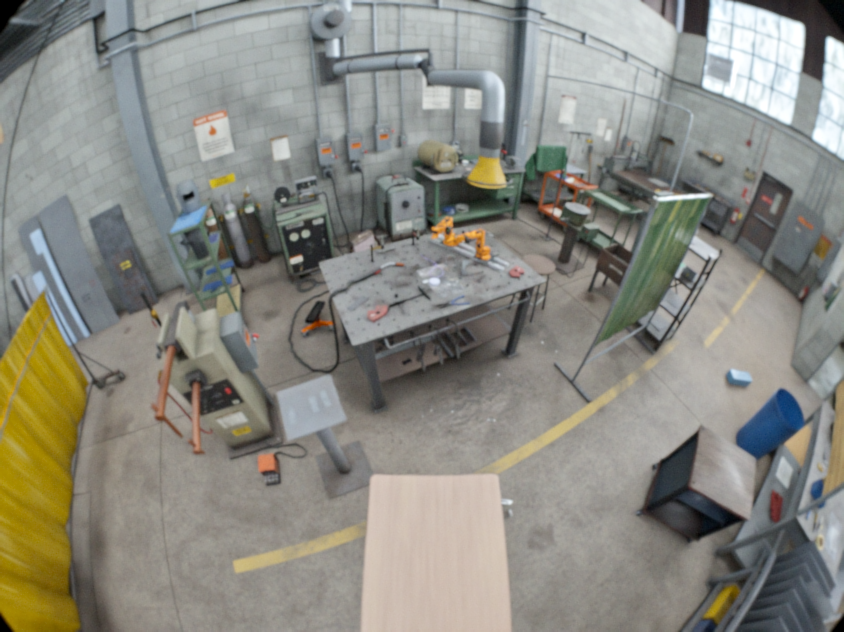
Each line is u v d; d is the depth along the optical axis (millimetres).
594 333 3068
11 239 1673
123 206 2661
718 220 5490
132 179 2547
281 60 2603
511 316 3257
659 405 2375
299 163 3586
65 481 1284
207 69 2253
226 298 3287
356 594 1450
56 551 797
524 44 3406
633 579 1361
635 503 1773
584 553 1574
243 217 3677
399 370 2448
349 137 3535
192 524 1630
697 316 3276
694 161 5496
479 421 2383
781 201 3707
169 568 1334
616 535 1625
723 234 5480
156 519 1582
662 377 2604
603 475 1977
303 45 2584
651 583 1302
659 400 2415
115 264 2902
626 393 2503
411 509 1258
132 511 1567
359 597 1437
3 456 659
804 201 3055
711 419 2184
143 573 1232
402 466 2119
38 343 1348
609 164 4986
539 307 3364
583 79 4267
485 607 924
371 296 2135
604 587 1369
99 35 1154
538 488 1961
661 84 4893
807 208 2946
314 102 3141
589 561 1526
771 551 971
